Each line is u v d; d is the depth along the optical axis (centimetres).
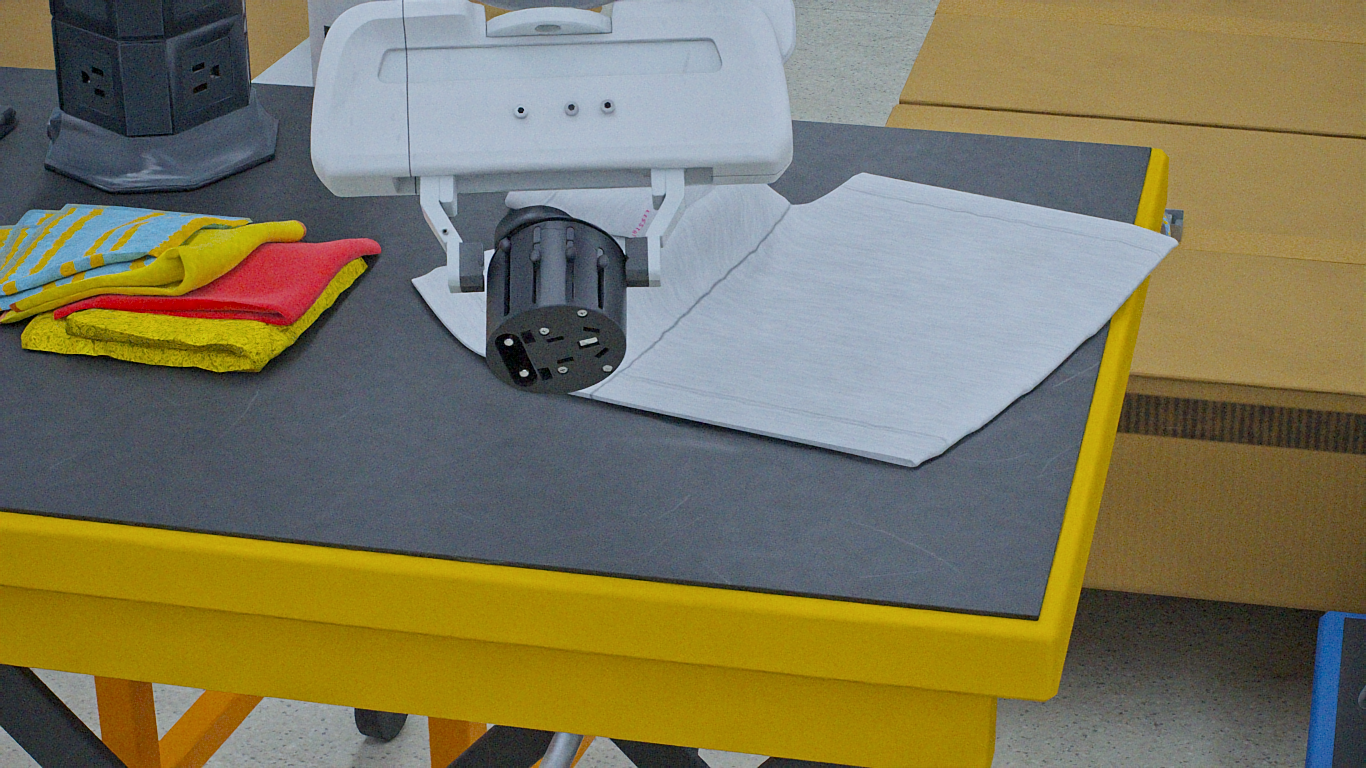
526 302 127.4
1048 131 297.9
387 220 172.7
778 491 144.5
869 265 165.2
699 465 146.8
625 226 167.5
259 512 143.6
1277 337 257.6
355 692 145.7
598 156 130.8
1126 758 266.9
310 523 142.6
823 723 140.4
